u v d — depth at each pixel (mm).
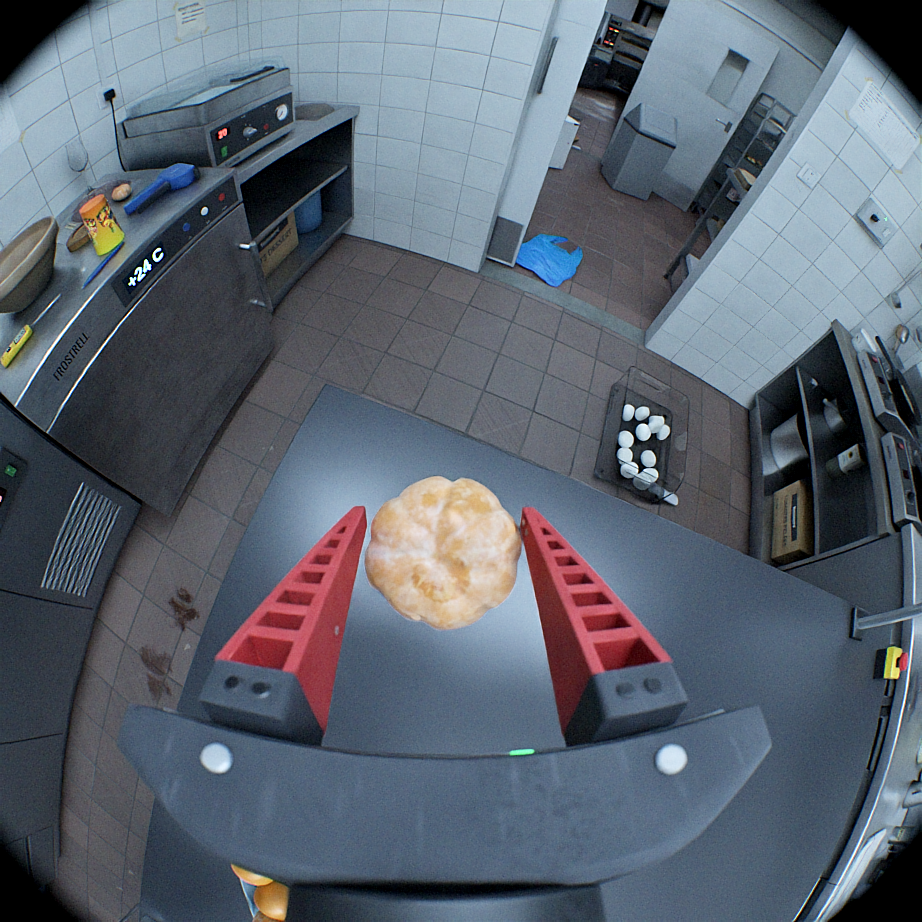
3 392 385
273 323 1521
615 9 2873
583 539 425
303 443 419
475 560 134
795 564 1062
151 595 1049
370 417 443
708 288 1333
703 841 279
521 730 338
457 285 1738
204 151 684
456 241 1660
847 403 1313
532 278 1840
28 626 553
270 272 1426
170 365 832
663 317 1629
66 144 449
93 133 521
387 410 449
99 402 624
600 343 1737
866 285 826
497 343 1633
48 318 458
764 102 1402
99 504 836
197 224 678
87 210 422
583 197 2339
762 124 1401
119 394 683
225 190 696
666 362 1775
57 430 517
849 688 382
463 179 1349
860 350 968
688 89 1652
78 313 473
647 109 1822
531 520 144
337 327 1551
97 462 670
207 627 329
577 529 428
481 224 1531
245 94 639
